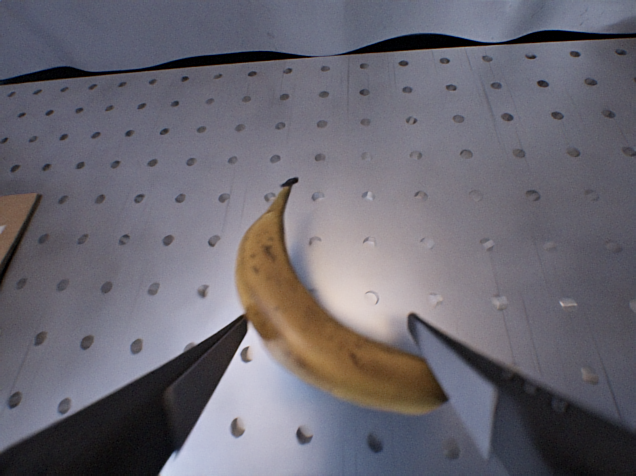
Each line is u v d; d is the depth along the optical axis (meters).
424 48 0.402
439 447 0.152
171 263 0.220
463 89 0.263
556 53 0.270
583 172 0.212
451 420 0.157
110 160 0.278
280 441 0.162
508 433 0.056
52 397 0.187
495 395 0.061
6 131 0.321
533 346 0.167
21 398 0.189
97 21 0.287
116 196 0.257
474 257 0.195
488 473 0.145
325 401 0.168
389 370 0.100
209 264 0.216
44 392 0.189
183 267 0.218
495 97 0.255
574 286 0.179
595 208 0.199
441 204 0.215
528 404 0.054
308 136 0.260
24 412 0.185
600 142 0.222
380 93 0.274
